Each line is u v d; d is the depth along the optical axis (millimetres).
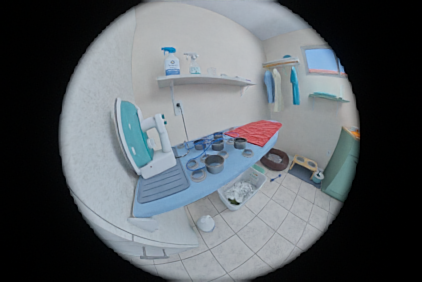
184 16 271
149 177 221
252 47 750
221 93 734
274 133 423
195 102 642
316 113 618
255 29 554
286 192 685
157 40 314
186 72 529
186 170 260
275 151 1381
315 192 426
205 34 451
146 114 483
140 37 230
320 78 367
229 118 862
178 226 325
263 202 698
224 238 424
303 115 832
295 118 977
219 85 699
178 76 381
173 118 592
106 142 128
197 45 474
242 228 490
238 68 744
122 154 198
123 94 253
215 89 692
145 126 208
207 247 347
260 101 1093
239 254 240
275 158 1261
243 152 298
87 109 60
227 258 222
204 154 319
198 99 646
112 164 132
